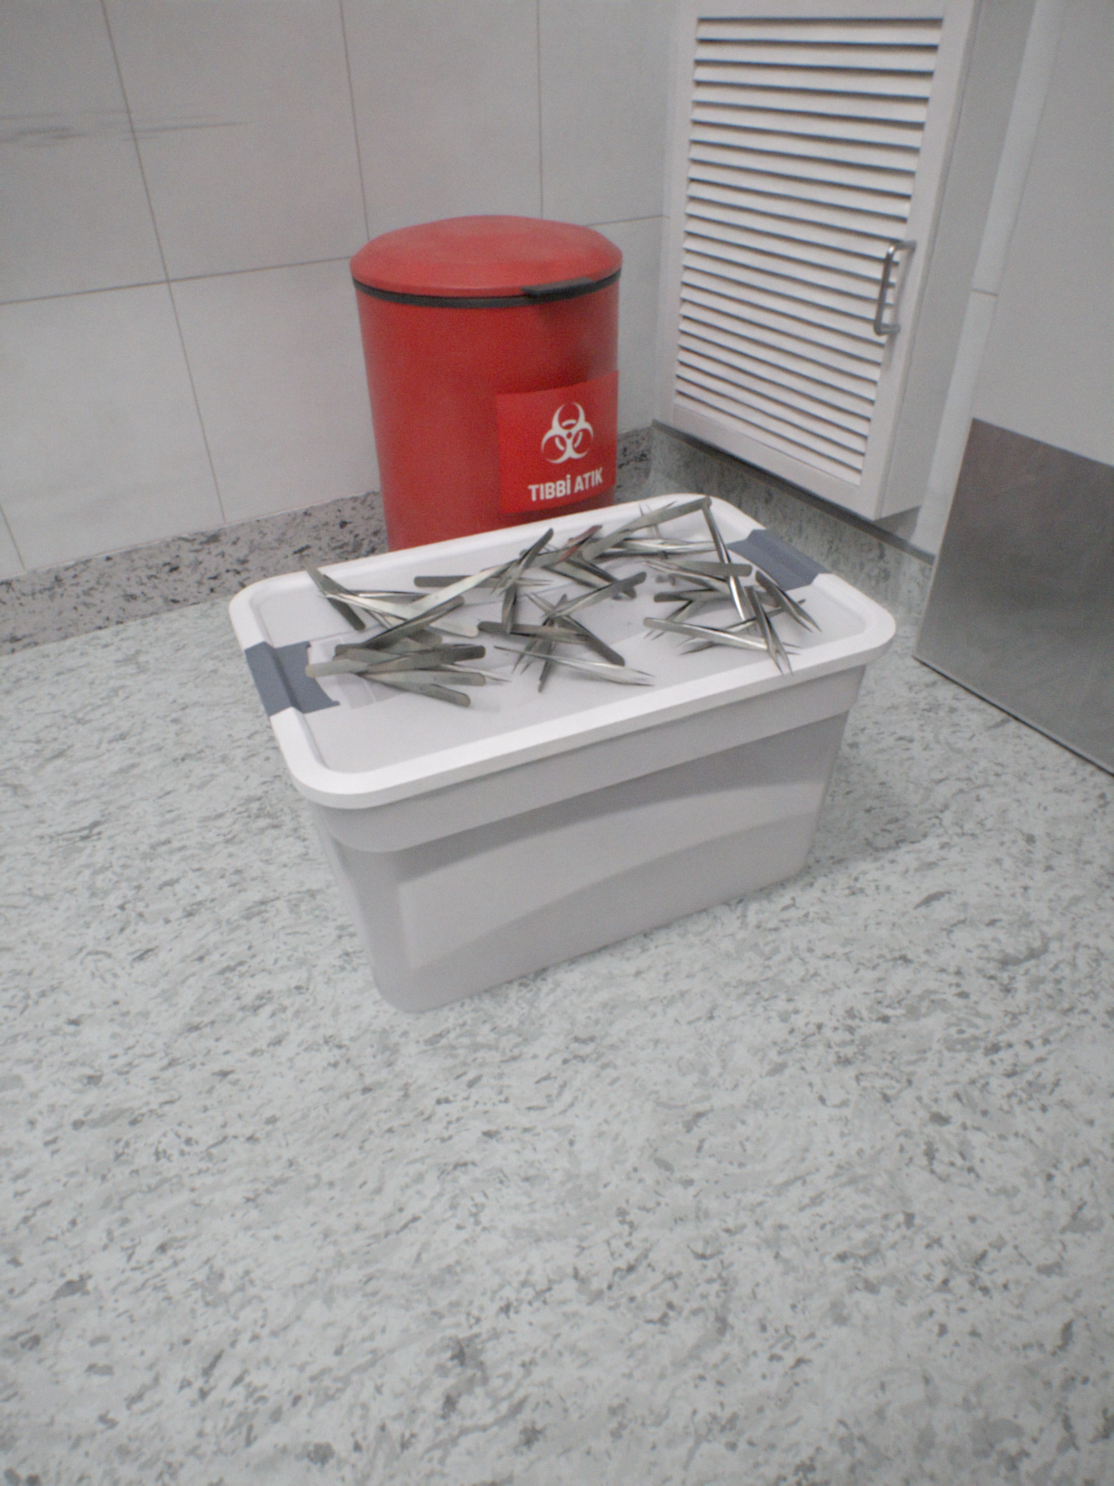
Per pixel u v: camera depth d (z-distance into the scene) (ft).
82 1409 1.881
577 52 4.038
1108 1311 1.986
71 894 2.975
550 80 4.040
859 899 2.899
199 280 3.754
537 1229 2.140
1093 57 2.640
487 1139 2.311
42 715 3.732
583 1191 2.206
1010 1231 2.117
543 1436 1.831
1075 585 3.187
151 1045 2.537
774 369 3.957
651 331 4.914
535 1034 2.542
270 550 4.449
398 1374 1.919
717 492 4.917
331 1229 2.148
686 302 4.290
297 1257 2.101
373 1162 2.270
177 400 3.935
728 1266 2.070
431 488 3.630
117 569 4.139
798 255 3.640
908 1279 2.042
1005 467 3.267
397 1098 2.401
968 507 3.444
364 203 3.915
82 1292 2.052
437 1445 1.823
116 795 3.345
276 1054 2.508
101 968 2.744
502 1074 2.450
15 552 3.916
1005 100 3.025
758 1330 1.970
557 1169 2.248
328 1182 2.234
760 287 3.889
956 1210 2.156
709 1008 2.597
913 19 2.985
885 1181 2.211
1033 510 3.230
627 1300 2.020
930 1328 1.967
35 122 3.261
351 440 4.398
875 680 3.818
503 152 4.091
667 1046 2.506
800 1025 2.549
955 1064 2.449
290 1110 2.381
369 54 3.657
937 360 3.468
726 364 4.201
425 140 3.911
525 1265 2.079
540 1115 2.358
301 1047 2.524
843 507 4.222
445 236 3.342
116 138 3.395
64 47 3.201
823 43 3.283
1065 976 2.660
